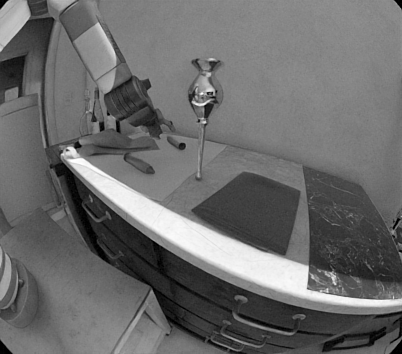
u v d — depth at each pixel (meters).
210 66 0.221
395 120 0.226
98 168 0.345
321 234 0.193
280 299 0.128
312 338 0.152
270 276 0.142
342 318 0.105
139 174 0.335
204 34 0.493
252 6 0.348
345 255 0.147
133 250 0.363
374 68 0.212
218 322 0.293
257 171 0.400
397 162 0.260
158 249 0.290
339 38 0.247
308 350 0.354
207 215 0.226
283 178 0.374
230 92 0.549
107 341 0.140
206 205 0.247
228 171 0.385
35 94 0.815
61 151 0.620
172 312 0.467
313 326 0.141
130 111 0.216
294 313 0.153
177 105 0.689
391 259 0.100
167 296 0.378
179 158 0.438
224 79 0.540
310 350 0.347
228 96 0.559
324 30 0.265
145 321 0.487
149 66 0.685
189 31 0.513
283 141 0.515
